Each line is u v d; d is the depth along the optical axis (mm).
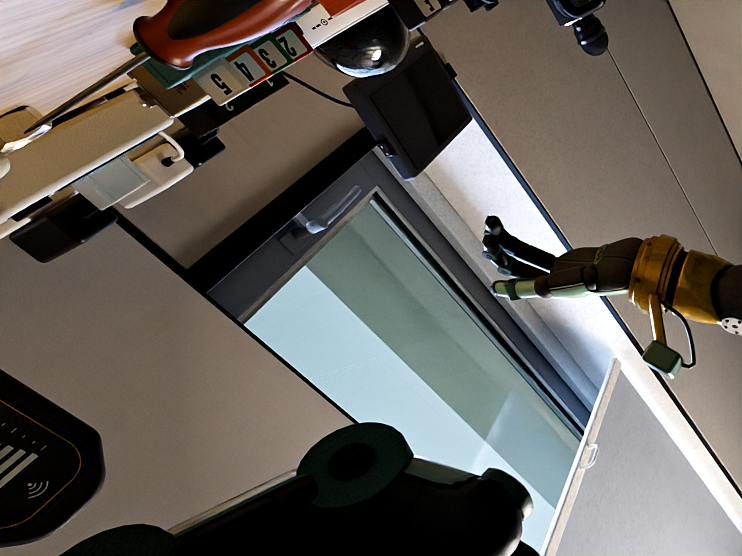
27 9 162
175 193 705
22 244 544
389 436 79
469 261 1390
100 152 403
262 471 722
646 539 1550
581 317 1533
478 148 1258
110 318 627
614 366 1569
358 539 77
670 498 1699
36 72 237
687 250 1983
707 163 2335
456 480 76
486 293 1436
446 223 1336
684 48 2387
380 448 78
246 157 786
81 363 599
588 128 1584
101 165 410
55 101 325
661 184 1915
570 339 1589
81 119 398
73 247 541
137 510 613
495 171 1289
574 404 1641
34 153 373
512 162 1275
